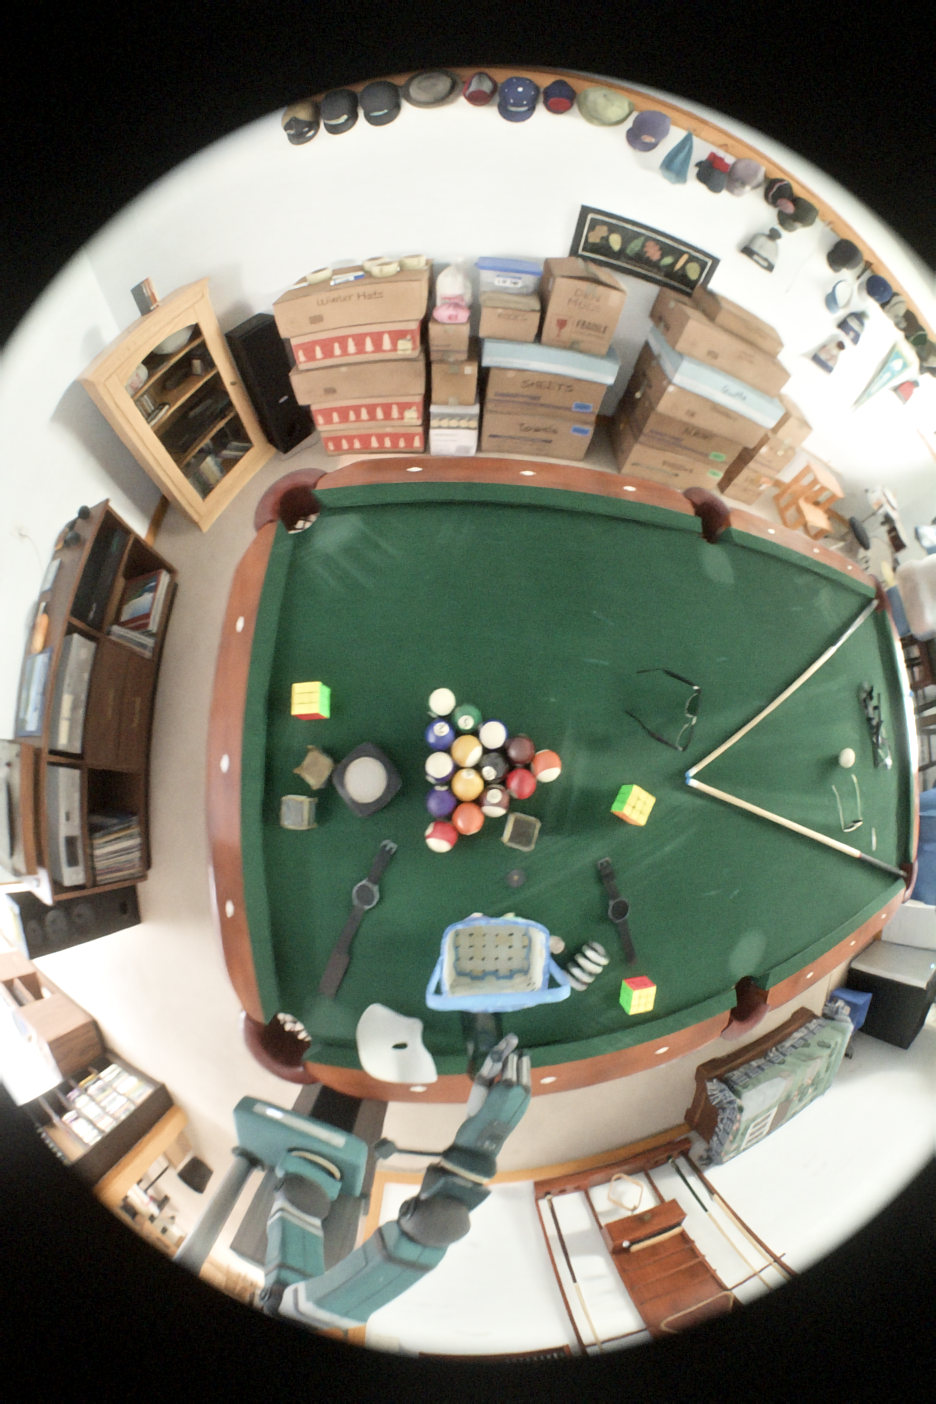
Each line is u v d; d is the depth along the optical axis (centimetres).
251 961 53.1
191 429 107.1
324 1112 57.4
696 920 68.3
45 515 55.4
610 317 94.8
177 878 119.0
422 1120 110.7
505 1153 109.3
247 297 76.4
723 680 79.3
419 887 64.2
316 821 64.1
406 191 47.4
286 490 72.2
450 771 63.9
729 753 76.1
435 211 60.5
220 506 149.8
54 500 58.3
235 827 57.9
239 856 57.0
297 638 69.8
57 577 65.7
